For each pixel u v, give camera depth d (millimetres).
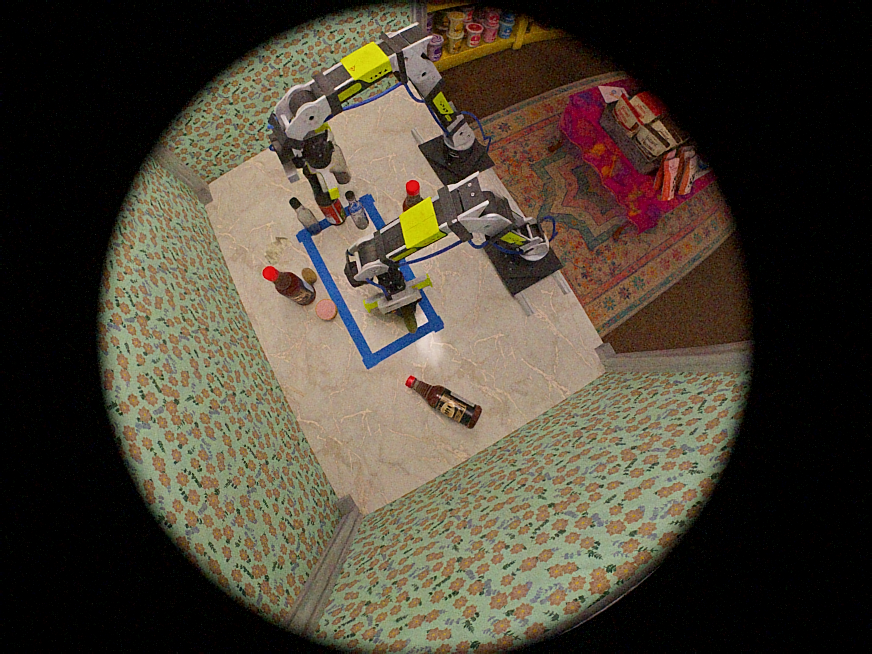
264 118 825
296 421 819
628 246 1660
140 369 400
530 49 1865
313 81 479
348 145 937
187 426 443
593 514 357
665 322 1609
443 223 496
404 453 816
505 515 469
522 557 355
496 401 835
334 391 837
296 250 890
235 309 807
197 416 477
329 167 645
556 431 668
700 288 1637
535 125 1761
